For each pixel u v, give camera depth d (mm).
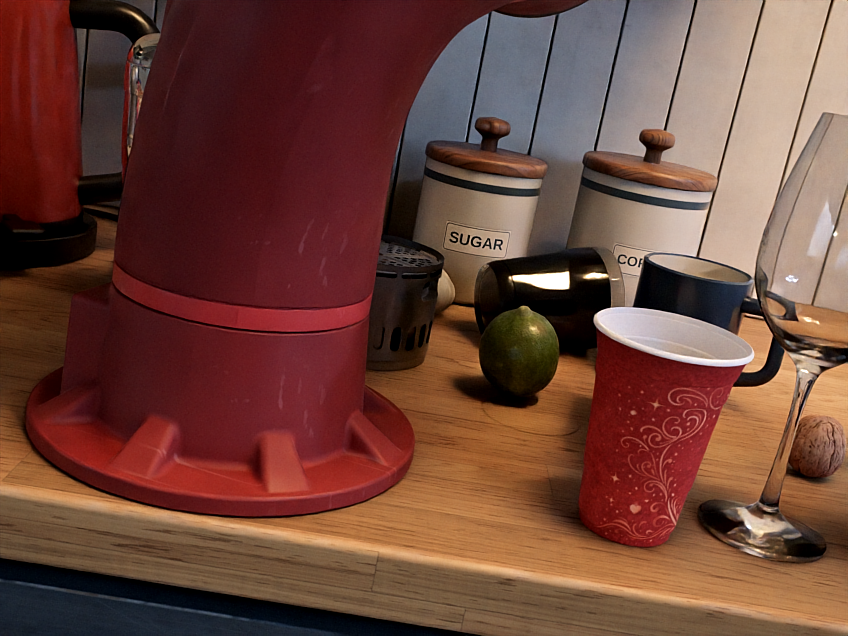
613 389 506
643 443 503
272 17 431
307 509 497
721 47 984
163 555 481
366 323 551
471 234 892
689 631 488
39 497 474
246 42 437
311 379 515
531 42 985
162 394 502
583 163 921
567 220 1036
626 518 520
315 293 501
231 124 452
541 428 663
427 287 731
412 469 569
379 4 432
